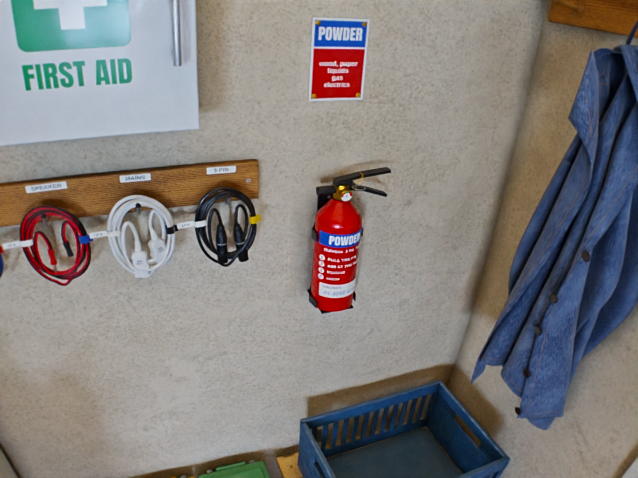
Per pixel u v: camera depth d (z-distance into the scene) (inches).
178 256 35.64
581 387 37.67
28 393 36.98
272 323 42.15
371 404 47.98
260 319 41.45
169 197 32.29
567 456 39.64
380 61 33.31
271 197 35.88
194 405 44.09
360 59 32.68
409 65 34.22
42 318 34.13
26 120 22.96
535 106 38.56
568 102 35.29
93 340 36.67
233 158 33.29
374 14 31.39
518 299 33.75
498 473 42.72
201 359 41.48
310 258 39.98
